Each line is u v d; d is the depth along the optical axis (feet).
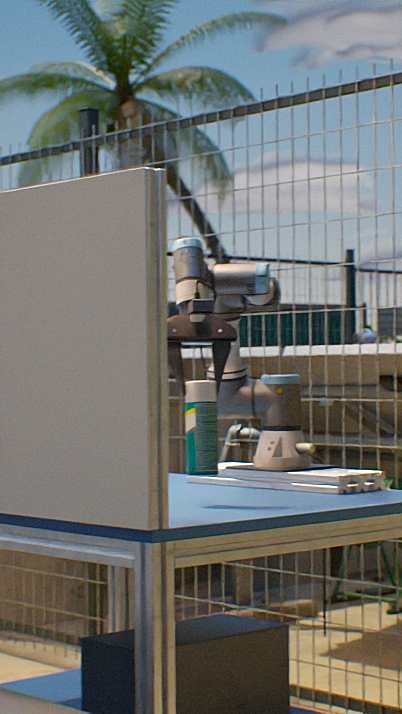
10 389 8.551
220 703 9.167
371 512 8.845
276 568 20.993
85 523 8.036
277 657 9.533
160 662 7.680
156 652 7.662
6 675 15.123
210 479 10.587
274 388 10.249
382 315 34.071
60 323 8.175
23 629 15.896
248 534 8.151
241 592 18.154
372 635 17.178
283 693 9.569
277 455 10.210
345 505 8.875
